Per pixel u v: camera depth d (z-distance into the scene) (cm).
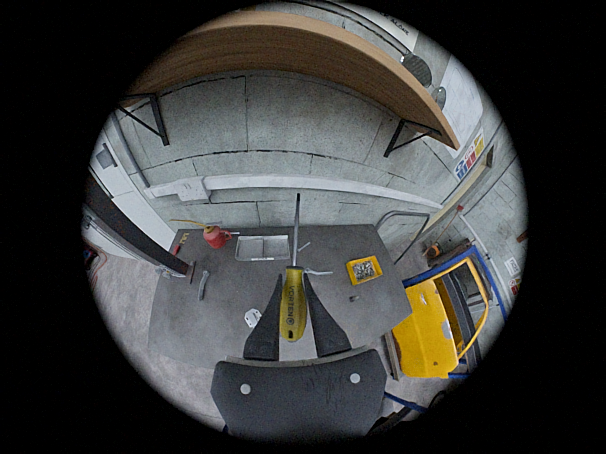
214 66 7.6
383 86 11.6
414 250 181.6
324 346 5.2
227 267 37.8
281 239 50.5
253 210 52.1
